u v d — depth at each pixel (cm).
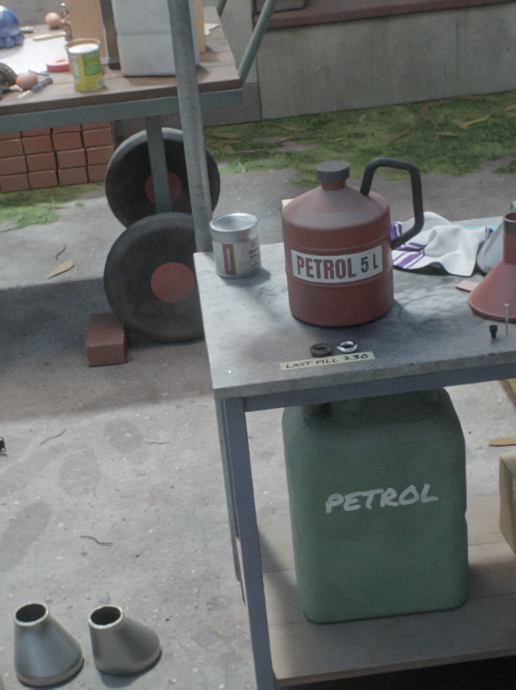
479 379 203.7
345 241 201.8
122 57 350.2
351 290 205.5
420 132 523.7
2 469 324.2
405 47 547.9
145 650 253.4
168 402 346.8
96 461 323.6
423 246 230.6
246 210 465.1
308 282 206.6
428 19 543.8
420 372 197.5
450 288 218.6
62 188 501.8
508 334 202.2
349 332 207.5
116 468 319.9
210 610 268.2
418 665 226.0
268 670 223.0
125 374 362.9
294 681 224.9
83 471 320.1
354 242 202.2
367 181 205.2
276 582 247.9
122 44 348.4
